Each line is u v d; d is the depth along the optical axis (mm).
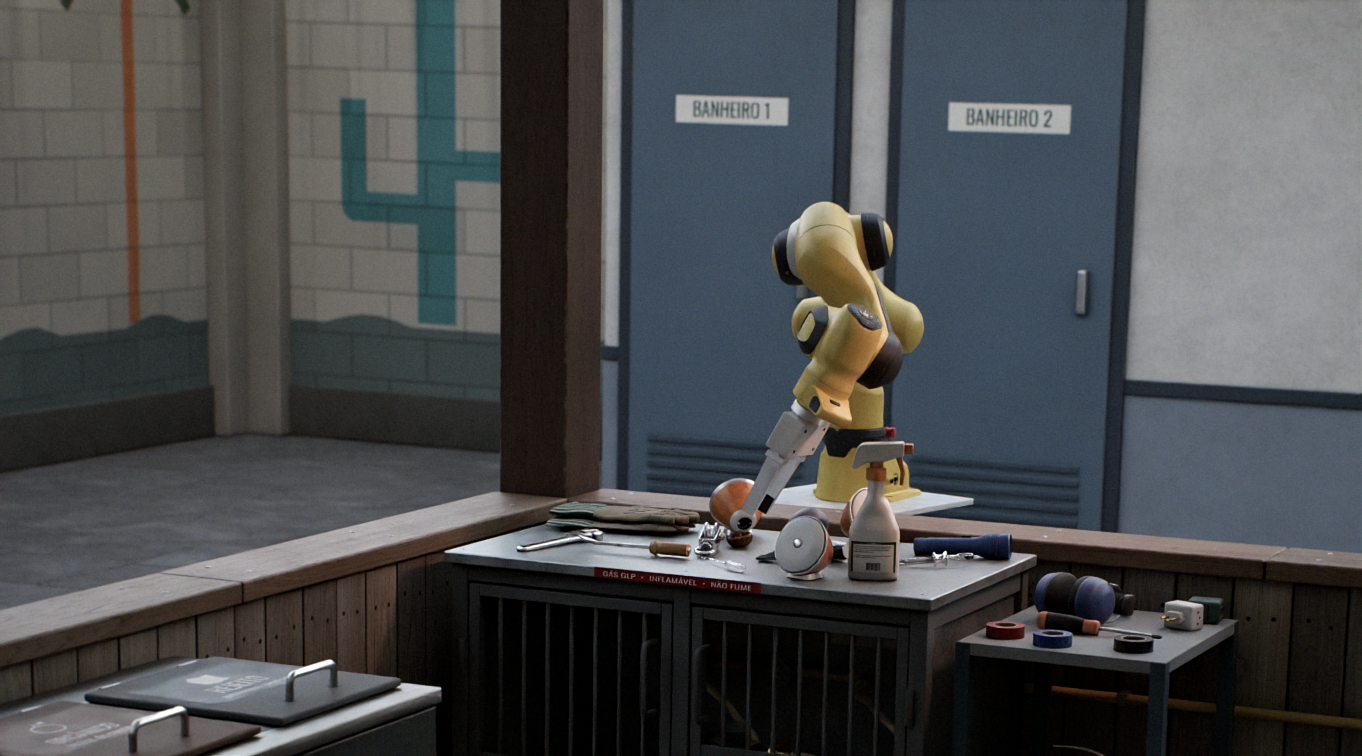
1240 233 9653
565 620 5412
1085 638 4807
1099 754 4913
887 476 5793
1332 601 4983
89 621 4239
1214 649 5080
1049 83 9781
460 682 5080
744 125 10243
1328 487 9677
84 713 3952
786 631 5336
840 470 5757
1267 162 9579
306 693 4107
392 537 5024
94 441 13225
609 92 10472
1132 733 5166
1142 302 9824
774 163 10223
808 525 4816
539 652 5333
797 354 10313
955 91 9916
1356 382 9586
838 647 5300
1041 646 4723
